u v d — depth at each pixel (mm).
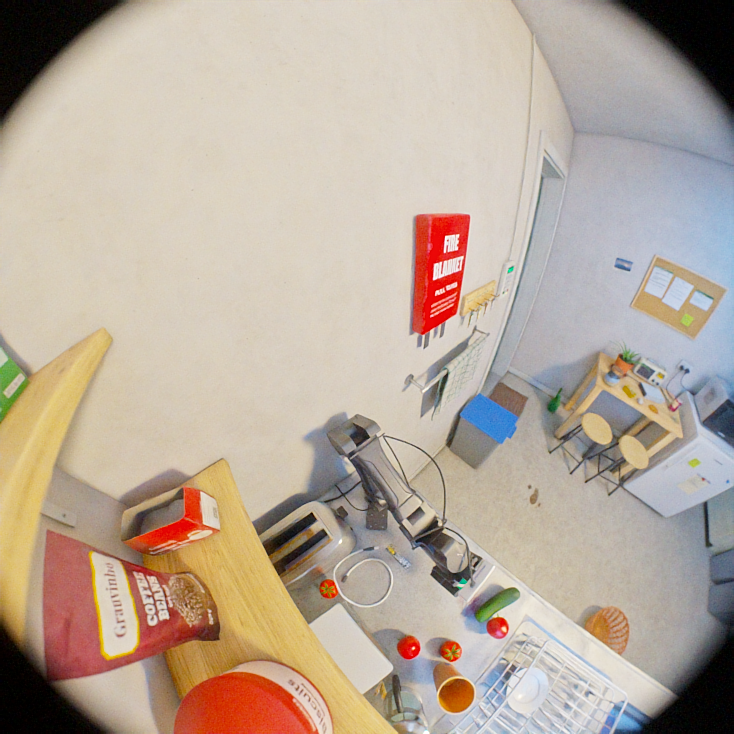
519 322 1839
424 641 359
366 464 410
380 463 414
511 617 364
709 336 626
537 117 449
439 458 1676
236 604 181
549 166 764
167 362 227
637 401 981
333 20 100
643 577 626
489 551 1105
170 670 94
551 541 1051
